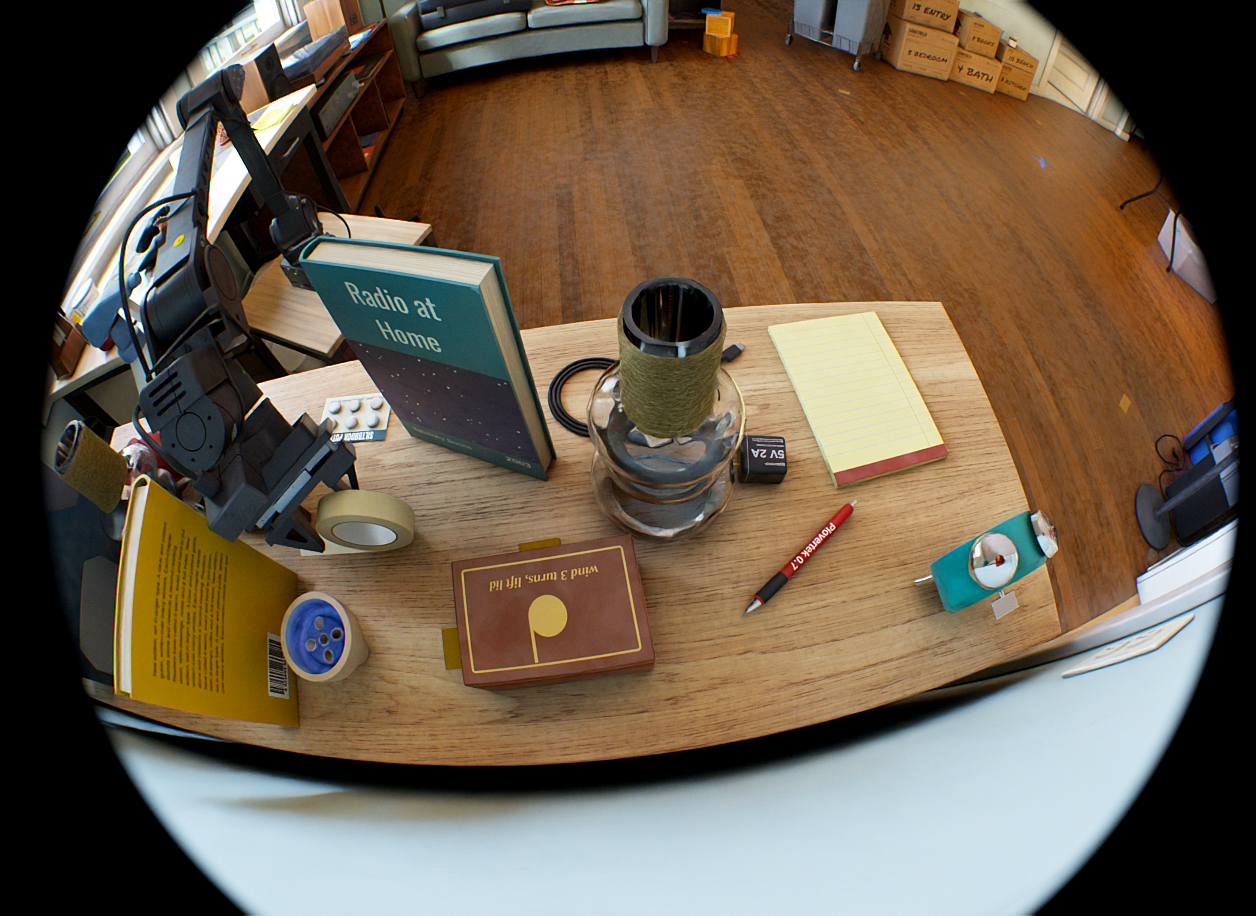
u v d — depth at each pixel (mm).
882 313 558
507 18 1959
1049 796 102
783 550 443
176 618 247
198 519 294
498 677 337
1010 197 1941
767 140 1989
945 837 112
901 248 1690
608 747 374
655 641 412
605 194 1793
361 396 514
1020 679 414
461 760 366
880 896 88
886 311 560
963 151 2104
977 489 463
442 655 405
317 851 150
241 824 157
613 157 1910
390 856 165
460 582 366
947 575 359
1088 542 1193
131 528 230
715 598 426
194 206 302
